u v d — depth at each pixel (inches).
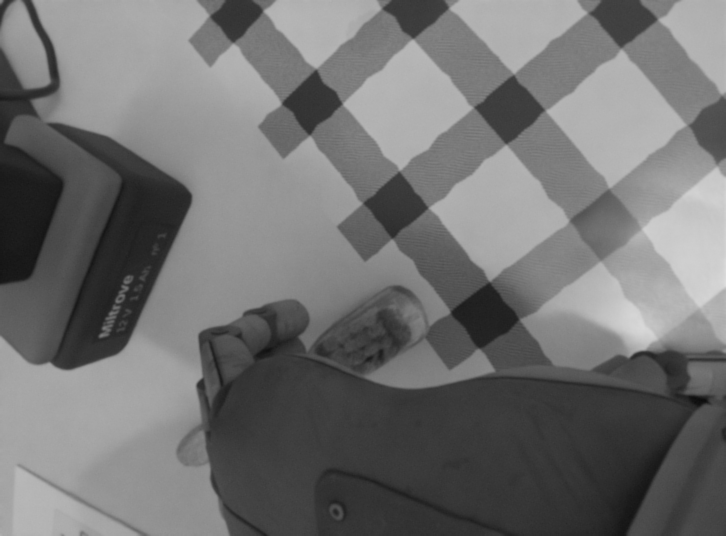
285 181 8.37
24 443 10.89
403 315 7.46
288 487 2.72
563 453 1.97
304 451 2.69
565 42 6.92
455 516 2.06
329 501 2.49
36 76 9.72
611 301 7.12
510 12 7.09
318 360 3.29
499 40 7.18
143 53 8.91
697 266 6.73
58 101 9.58
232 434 3.03
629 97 6.76
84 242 6.75
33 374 10.52
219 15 8.37
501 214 7.44
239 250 8.74
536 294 7.40
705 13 6.27
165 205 7.92
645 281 6.96
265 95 8.28
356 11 7.72
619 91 6.79
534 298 7.41
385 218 7.93
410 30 7.52
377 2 7.61
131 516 10.14
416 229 7.82
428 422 2.42
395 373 8.18
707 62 6.37
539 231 7.31
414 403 2.61
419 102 7.61
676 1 6.38
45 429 10.61
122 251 7.52
